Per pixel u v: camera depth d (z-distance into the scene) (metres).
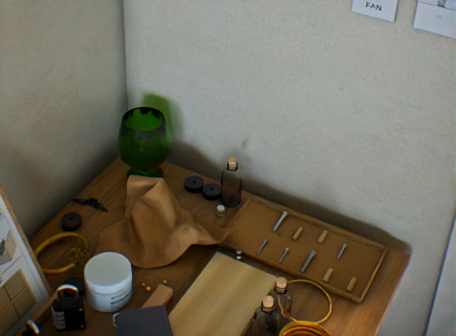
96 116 1.476
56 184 1.418
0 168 1.255
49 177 1.391
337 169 1.382
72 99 1.386
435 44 1.174
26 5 1.198
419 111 1.243
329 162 1.383
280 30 1.302
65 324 1.181
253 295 1.241
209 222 1.385
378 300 1.260
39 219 1.400
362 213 1.401
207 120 1.483
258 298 1.236
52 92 1.325
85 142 1.467
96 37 1.400
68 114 1.388
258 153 1.458
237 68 1.386
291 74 1.334
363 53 1.244
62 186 1.438
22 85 1.246
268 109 1.396
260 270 1.287
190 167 1.568
